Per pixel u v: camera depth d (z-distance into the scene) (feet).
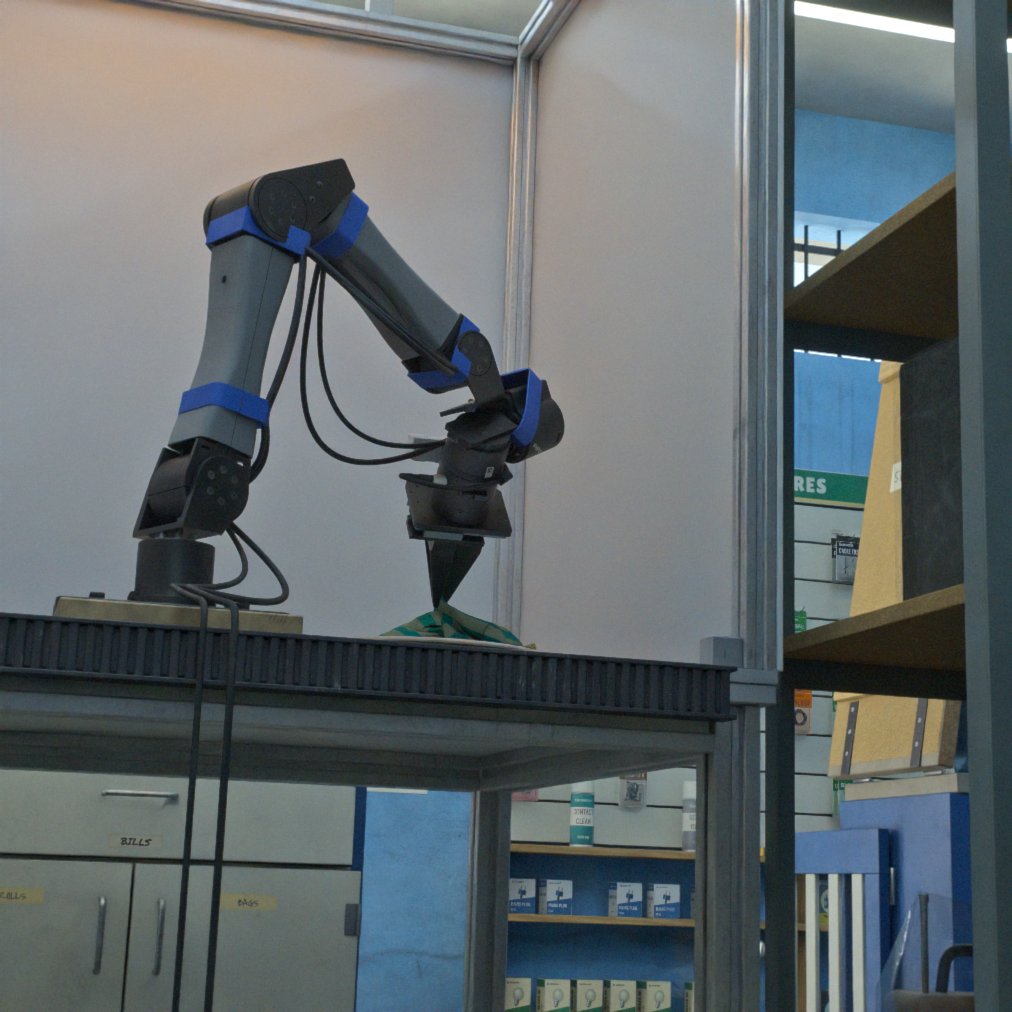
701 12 5.997
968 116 4.622
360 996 13.368
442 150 7.809
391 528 7.400
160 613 4.509
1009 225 4.544
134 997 7.987
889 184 16.117
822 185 15.917
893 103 15.835
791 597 5.596
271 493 7.282
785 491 5.664
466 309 7.693
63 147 7.318
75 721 6.173
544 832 13.949
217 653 4.403
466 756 7.126
